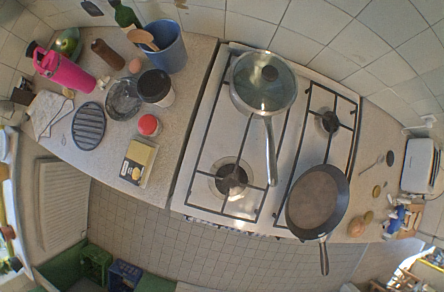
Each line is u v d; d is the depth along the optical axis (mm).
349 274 1338
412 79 276
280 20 379
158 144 538
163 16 482
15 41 330
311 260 1368
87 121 526
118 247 1383
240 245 1388
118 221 1400
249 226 530
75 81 435
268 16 379
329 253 1368
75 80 433
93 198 1412
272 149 413
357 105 509
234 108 550
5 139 402
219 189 513
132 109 536
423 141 408
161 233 1396
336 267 1353
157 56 417
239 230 653
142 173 493
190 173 540
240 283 1360
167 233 1396
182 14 459
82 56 560
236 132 546
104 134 541
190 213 533
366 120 540
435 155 339
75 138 540
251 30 464
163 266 1374
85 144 539
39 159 723
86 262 1236
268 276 1363
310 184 490
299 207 486
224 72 515
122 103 539
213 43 556
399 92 373
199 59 553
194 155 543
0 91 344
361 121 542
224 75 514
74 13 443
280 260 1374
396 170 527
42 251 692
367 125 539
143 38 310
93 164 535
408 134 531
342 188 472
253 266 1373
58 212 872
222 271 1371
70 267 1000
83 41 565
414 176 424
